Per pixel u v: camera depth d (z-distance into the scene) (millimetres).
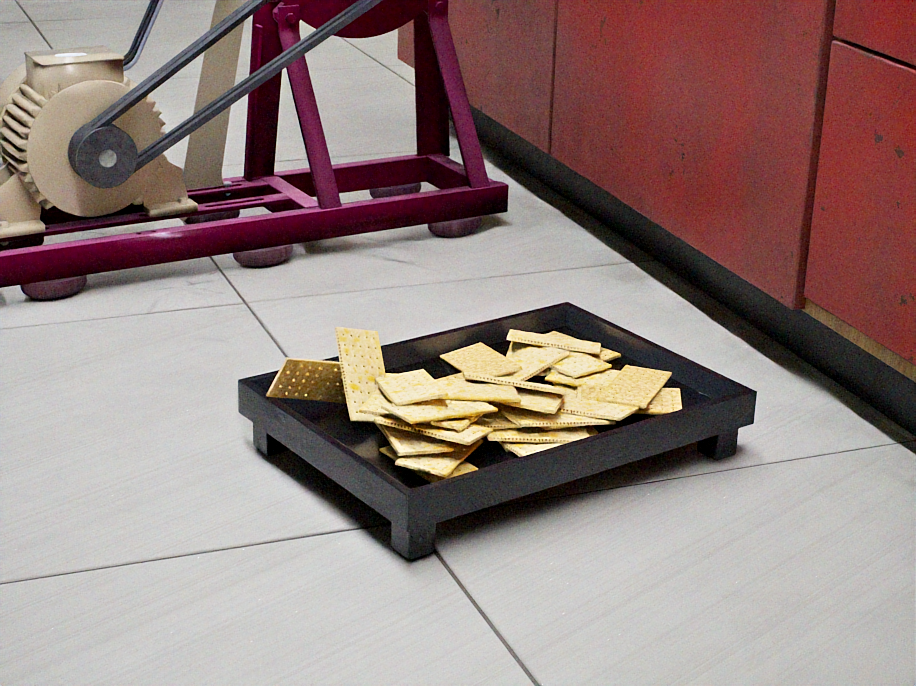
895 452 1749
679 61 2026
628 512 1608
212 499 1608
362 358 1668
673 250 2241
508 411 1641
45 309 2058
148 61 3320
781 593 1475
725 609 1447
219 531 1550
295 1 2273
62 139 2090
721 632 1412
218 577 1473
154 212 2193
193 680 1324
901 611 1452
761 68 1857
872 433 1794
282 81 3193
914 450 1754
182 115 2937
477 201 2360
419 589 1465
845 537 1574
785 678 1350
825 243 1780
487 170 2675
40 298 2078
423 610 1433
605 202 2416
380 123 2925
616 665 1361
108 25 3627
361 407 1576
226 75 2309
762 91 1860
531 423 1602
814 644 1399
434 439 1562
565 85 2332
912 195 1630
